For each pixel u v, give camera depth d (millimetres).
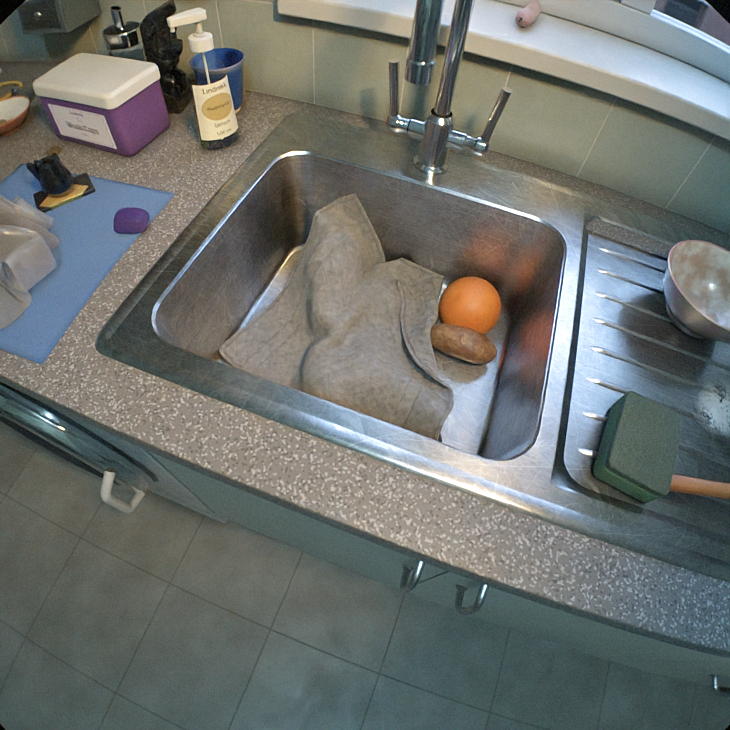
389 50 594
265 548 1196
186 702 989
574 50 521
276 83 695
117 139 582
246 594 1133
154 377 430
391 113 582
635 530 381
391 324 684
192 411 415
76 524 1183
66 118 582
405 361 652
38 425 677
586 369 475
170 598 1111
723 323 510
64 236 521
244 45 653
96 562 1137
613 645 733
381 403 576
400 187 627
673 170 584
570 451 424
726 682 828
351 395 573
